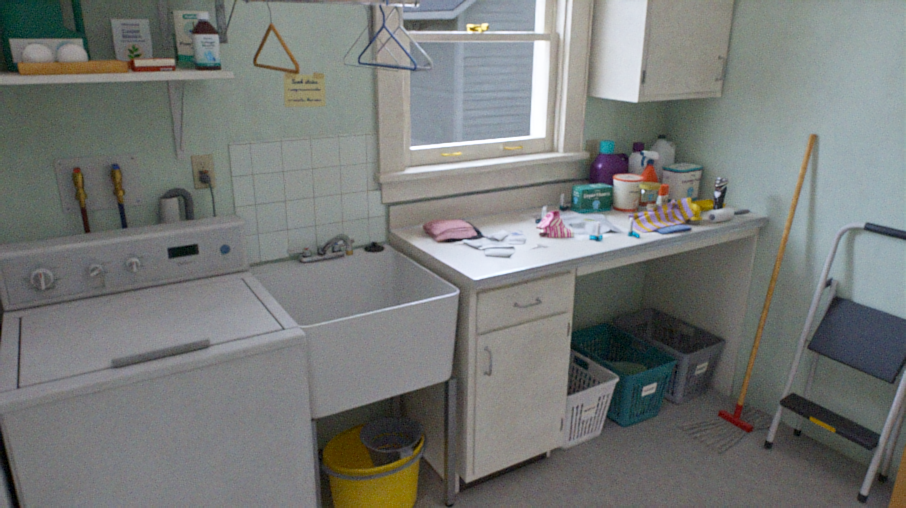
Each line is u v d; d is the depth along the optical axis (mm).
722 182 2817
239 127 2232
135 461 1590
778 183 2822
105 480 1565
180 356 1601
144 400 1560
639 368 3026
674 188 3043
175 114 2113
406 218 2648
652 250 2541
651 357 3064
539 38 2811
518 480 2590
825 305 2729
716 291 3158
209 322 1782
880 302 2539
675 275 3359
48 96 1927
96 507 1572
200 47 1883
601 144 2990
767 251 2918
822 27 2561
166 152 2136
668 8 2655
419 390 2642
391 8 2371
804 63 2644
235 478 1744
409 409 2759
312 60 2297
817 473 2645
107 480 1567
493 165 2749
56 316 1812
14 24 1727
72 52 1715
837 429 2519
